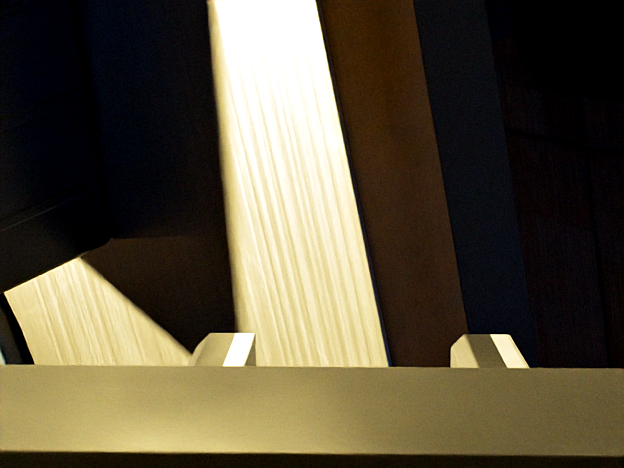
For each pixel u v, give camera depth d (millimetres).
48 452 113
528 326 324
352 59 225
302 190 245
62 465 112
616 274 1443
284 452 112
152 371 132
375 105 231
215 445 114
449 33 286
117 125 300
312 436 116
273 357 284
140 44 274
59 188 312
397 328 246
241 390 127
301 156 240
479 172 301
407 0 230
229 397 125
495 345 187
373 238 238
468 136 296
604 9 924
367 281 239
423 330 251
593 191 1418
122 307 345
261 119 246
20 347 434
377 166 234
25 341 429
